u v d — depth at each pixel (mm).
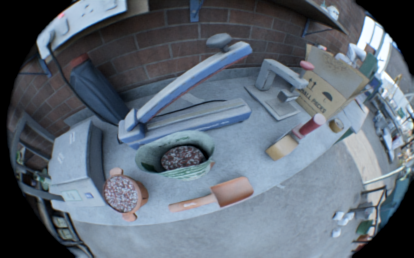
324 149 388
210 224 797
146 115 274
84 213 178
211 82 606
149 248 529
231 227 777
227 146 396
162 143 201
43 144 314
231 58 214
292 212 825
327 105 384
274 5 243
